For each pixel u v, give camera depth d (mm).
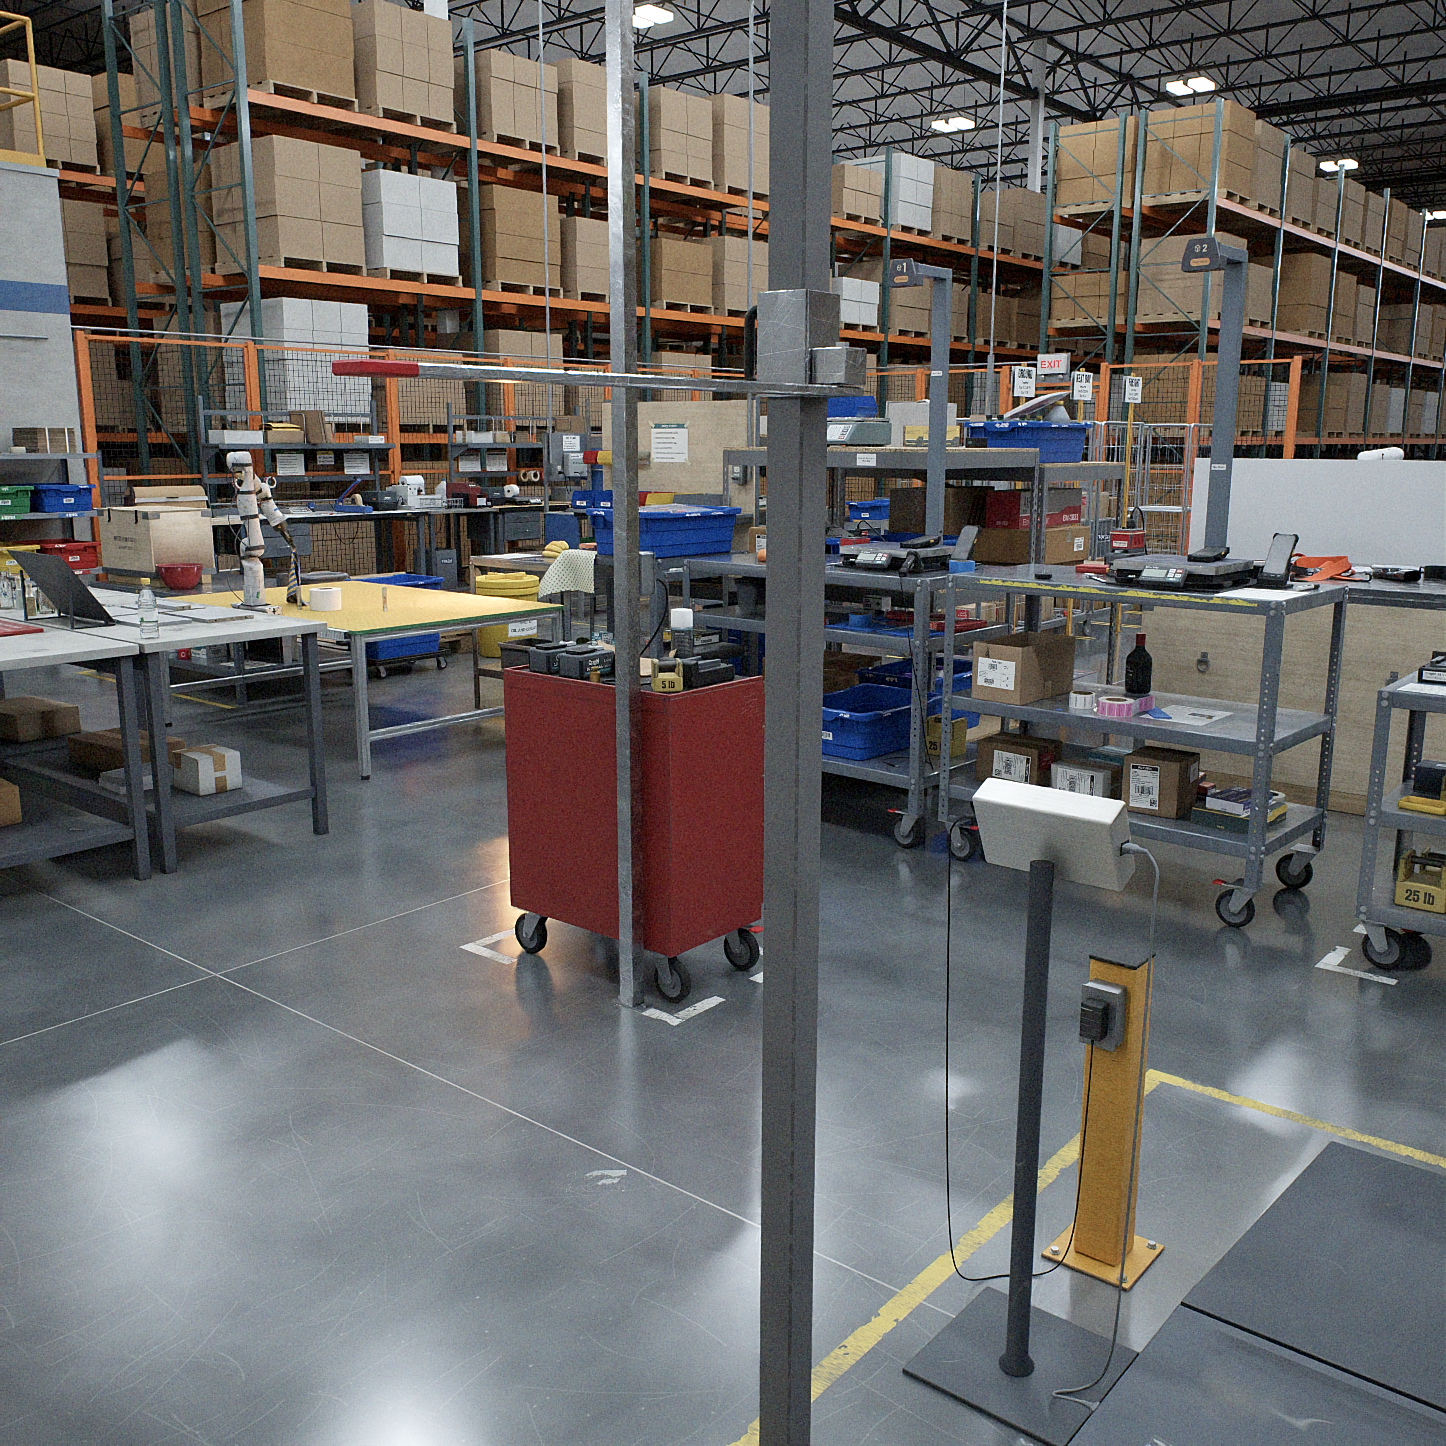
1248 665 5994
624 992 3805
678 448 7709
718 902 3898
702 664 3824
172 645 4838
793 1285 1667
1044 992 2174
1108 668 7430
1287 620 5857
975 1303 2495
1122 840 2079
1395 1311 2385
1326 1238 2633
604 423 8046
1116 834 2058
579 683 3829
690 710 3689
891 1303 2509
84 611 5303
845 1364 2343
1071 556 6880
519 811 4084
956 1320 2446
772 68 1407
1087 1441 2042
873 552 5314
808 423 1462
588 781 3870
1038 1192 2881
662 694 3633
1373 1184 2880
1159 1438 2049
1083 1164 2613
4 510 9935
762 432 7709
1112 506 10957
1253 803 4309
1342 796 5823
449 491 13297
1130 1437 2050
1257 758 4279
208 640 4943
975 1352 2361
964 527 5405
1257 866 4331
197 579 8645
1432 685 4021
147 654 4790
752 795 3958
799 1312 1686
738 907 3976
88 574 11069
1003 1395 2255
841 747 5490
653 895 3773
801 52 1382
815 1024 1629
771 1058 1624
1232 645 6025
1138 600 4472
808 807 1557
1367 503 6761
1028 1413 2213
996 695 4893
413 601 7283
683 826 3731
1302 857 4786
